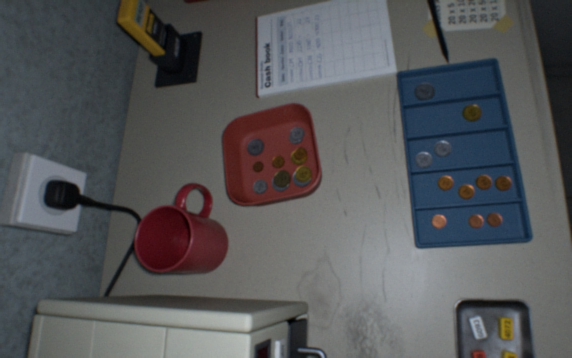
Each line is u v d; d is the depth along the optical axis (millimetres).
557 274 397
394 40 523
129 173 587
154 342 289
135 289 531
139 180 578
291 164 512
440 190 449
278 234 495
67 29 516
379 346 427
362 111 508
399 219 459
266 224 503
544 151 433
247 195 515
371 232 464
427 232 441
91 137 557
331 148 506
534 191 425
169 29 566
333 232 476
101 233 570
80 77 539
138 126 607
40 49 473
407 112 486
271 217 504
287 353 366
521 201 413
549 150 432
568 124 1133
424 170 448
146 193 568
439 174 455
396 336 425
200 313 286
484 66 471
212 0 636
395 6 537
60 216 451
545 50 1013
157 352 286
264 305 365
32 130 461
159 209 445
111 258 555
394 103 499
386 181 475
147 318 296
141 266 538
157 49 547
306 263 475
